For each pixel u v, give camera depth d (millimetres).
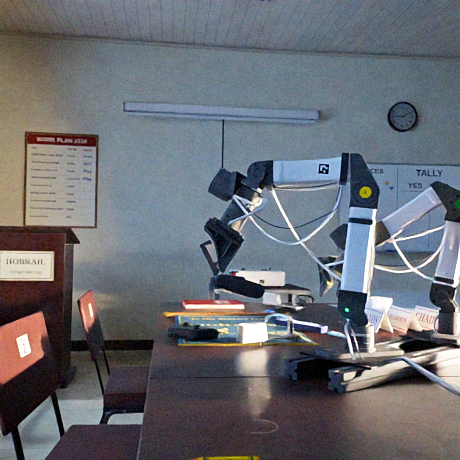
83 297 2085
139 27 4907
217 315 2129
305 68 5405
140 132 5206
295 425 892
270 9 4484
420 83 5537
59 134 5105
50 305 3830
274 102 5362
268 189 1328
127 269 5164
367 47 5307
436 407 1013
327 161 1260
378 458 765
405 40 5129
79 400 3534
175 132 5245
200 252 5247
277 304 2458
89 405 3429
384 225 1579
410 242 5472
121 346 5136
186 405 988
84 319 1992
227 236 1269
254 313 2161
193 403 1001
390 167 5465
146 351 5103
